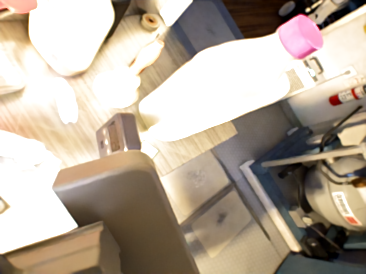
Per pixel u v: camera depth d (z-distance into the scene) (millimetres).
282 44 237
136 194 51
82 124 382
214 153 1783
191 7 2151
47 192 330
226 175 1784
